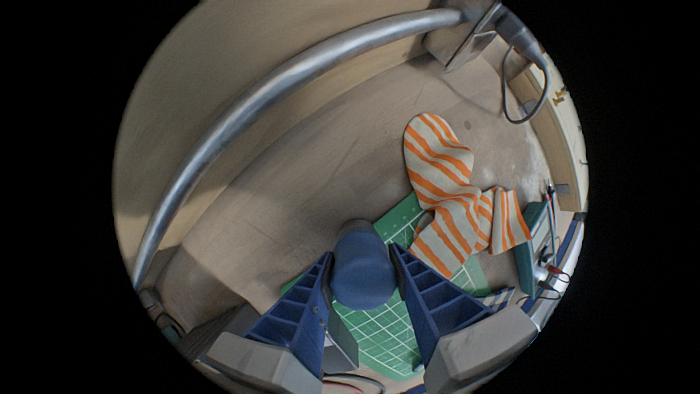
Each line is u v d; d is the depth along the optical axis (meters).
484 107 0.152
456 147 0.138
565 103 0.099
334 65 0.071
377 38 0.066
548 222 0.114
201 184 0.111
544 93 0.062
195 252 0.149
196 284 0.148
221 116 0.060
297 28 0.058
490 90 0.152
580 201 0.096
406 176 0.150
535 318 0.123
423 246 0.140
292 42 0.065
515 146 0.150
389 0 0.060
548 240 0.114
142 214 0.062
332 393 0.141
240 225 0.150
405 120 0.151
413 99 0.152
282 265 0.149
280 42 0.060
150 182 0.058
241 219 0.150
